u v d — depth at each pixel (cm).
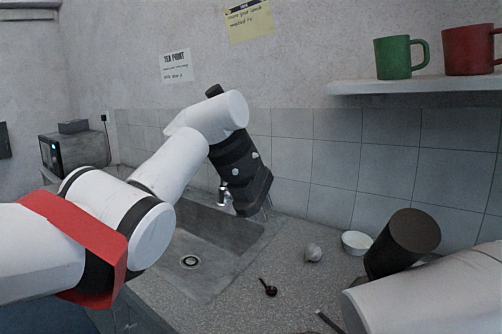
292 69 61.0
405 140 32.9
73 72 216.8
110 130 174.0
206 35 89.5
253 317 34.9
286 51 61.7
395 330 5.8
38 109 220.9
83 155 169.8
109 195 23.6
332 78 49.9
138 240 19.0
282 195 67.5
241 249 72.2
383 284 8.0
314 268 40.1
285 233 57.1
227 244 78.1
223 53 84.1
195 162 31.2
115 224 20.9
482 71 15.4
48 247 16.9
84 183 26.6
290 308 33.1
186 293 47.3
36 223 17.9
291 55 60.5
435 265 6.4
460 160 22.2
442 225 24.5
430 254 25.5
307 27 53.8
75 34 200.1
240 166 35.9
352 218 45.2
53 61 226.7
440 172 25.7
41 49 221.1
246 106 35.2
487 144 18.0
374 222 39.3
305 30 54.6
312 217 57.1
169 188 27.8
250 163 35.6
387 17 33.4
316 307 30.4
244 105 34.9
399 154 34.3
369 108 40.8
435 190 26.5
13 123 210.5
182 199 100.4
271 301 36.9
